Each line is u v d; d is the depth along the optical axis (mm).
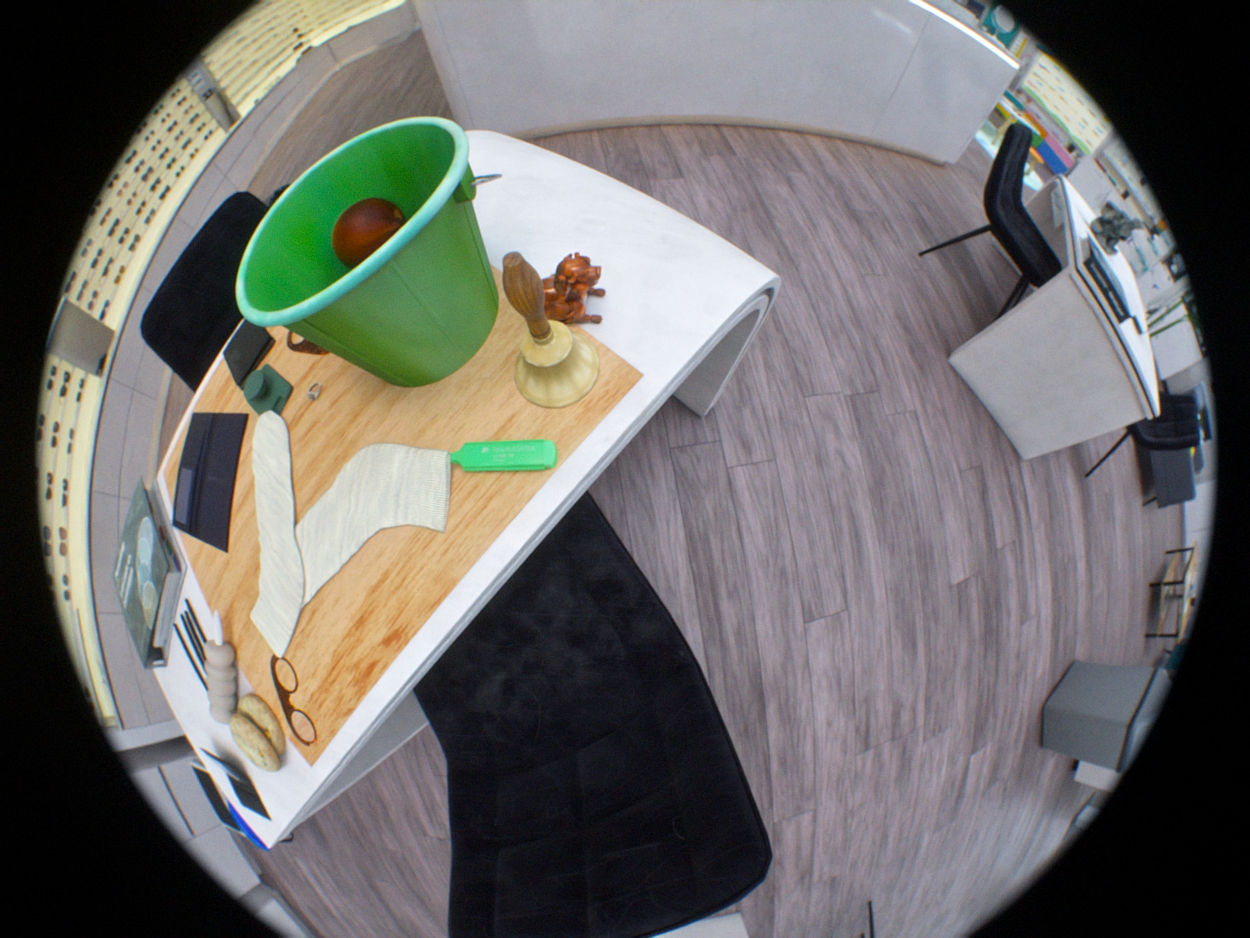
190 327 442
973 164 1596
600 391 362
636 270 393
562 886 242
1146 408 426
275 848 683
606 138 1437
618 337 375
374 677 302
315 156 1576
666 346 373
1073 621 935
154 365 1047
